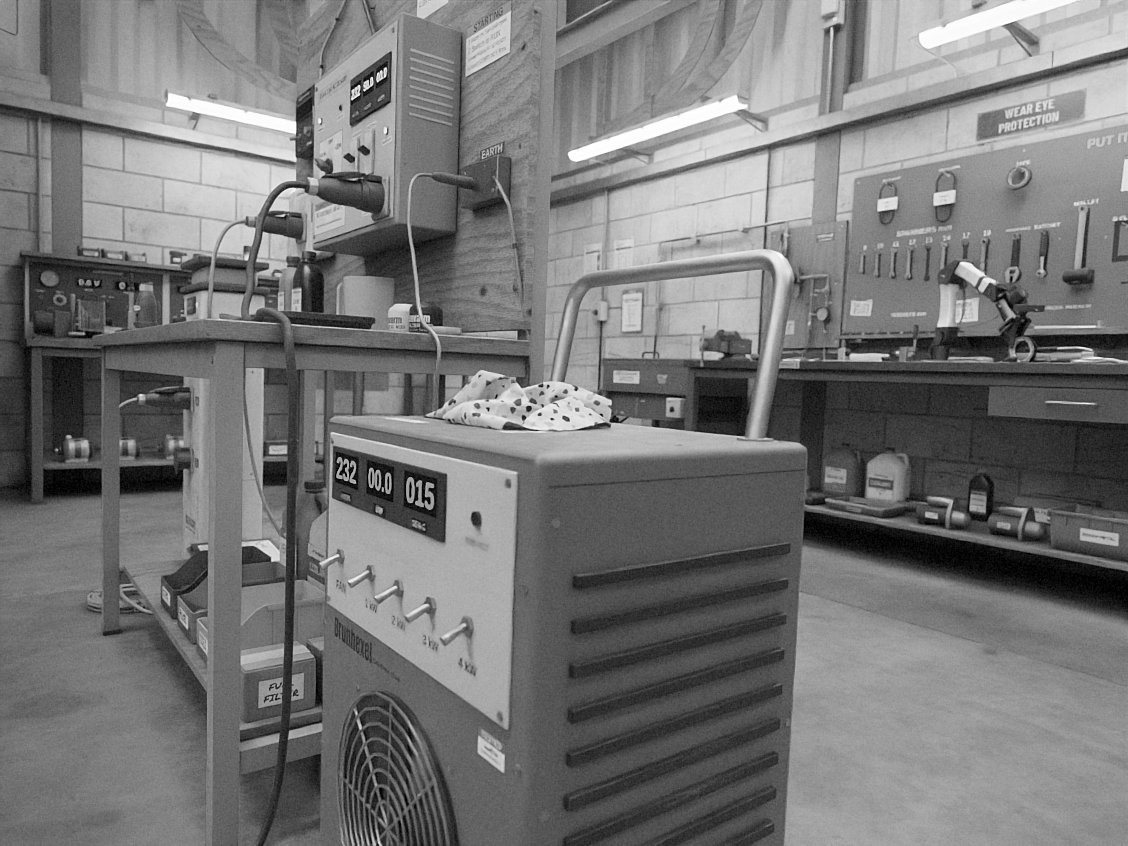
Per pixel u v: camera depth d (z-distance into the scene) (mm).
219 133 5169
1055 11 3605
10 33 4392
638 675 736
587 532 684
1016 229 3559
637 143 5920
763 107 4950
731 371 4044
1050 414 2841
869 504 3728
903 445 4024
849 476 3984
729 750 826
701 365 4020
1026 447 3553
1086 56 3281
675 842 773
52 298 4550
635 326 5634
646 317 5554
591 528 687
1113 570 3285
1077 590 3115
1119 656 2342
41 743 1573
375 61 1634
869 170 4162
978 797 1498
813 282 4397
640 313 5590
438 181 1491
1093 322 3317
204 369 1222
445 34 1598
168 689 1855
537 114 1440
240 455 1174
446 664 771
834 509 3672
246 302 1385
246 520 2585
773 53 4908
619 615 704
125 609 2407
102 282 4693
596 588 695
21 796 1381
